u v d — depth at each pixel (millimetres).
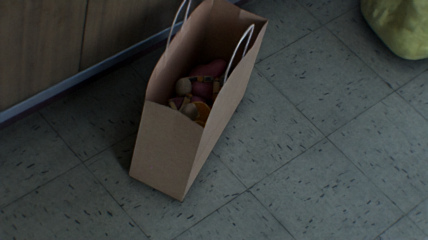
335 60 2689
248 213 2299
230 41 2392
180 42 2242
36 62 2120
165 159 2184
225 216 2279
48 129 2328
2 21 1918
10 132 2298
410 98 2658
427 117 2627
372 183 2439
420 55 2634
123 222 2208
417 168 2503
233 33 2364
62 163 2274
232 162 2385
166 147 2153
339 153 2478
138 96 2453
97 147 2325
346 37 2757
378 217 2375
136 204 2247
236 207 2303
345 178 2431
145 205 2250
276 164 2411
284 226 2298
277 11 2763
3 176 2217
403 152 2528
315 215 2338
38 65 2136
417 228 2380
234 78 2208
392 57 2746
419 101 2658
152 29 2392
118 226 2199
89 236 2166
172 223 2235
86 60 2271
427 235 2373
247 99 2527
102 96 2428
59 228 2162
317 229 2313
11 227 2138
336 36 2751
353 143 2510
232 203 2307
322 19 2783
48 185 2228
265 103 2531
